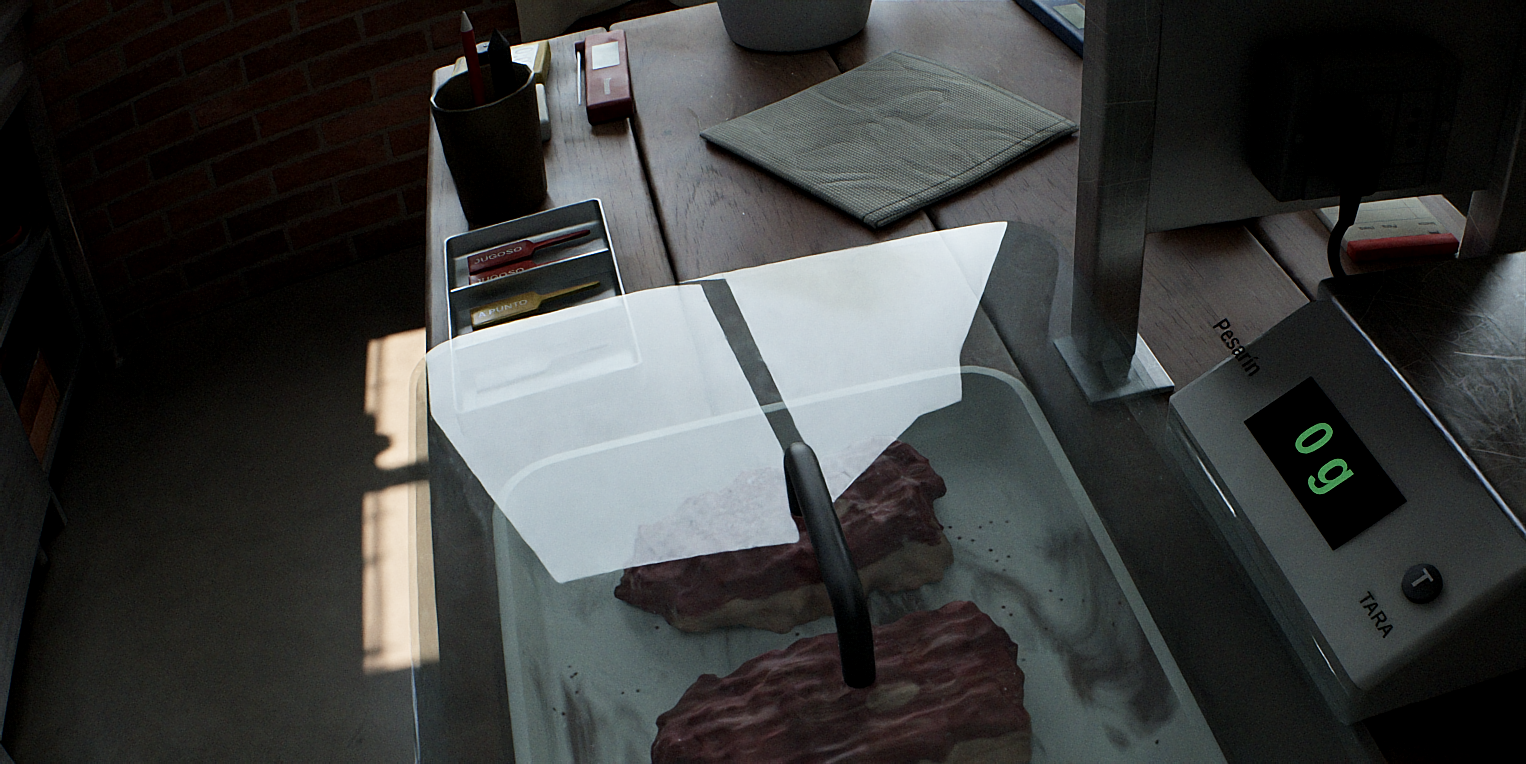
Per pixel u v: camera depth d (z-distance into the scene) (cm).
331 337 231.0
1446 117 66.6
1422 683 57.1
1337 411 62.0
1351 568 58.2
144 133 205.1
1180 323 78.4
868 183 87.3
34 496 182.0
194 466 209.1
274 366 226.3
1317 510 60.2
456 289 79.1
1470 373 61.5
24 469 178.5
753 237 84.7
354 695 176.2
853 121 93.6
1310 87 62.9
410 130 231.4
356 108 223.3
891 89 96.9
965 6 109.1
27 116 181.0
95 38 184.3
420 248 249.1
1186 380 74.9
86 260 210.6
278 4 199.6
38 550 190.3
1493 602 54.4
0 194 196.1
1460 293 65.8
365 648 181.7
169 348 233.4
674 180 89.9
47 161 190.3
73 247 206.6
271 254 237.9
